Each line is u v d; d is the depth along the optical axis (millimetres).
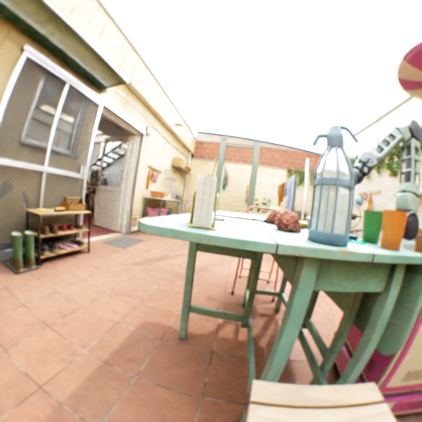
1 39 577
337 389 204
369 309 440
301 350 808
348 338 611
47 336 600
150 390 510
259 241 332
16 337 483
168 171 5139
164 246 2953
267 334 986
